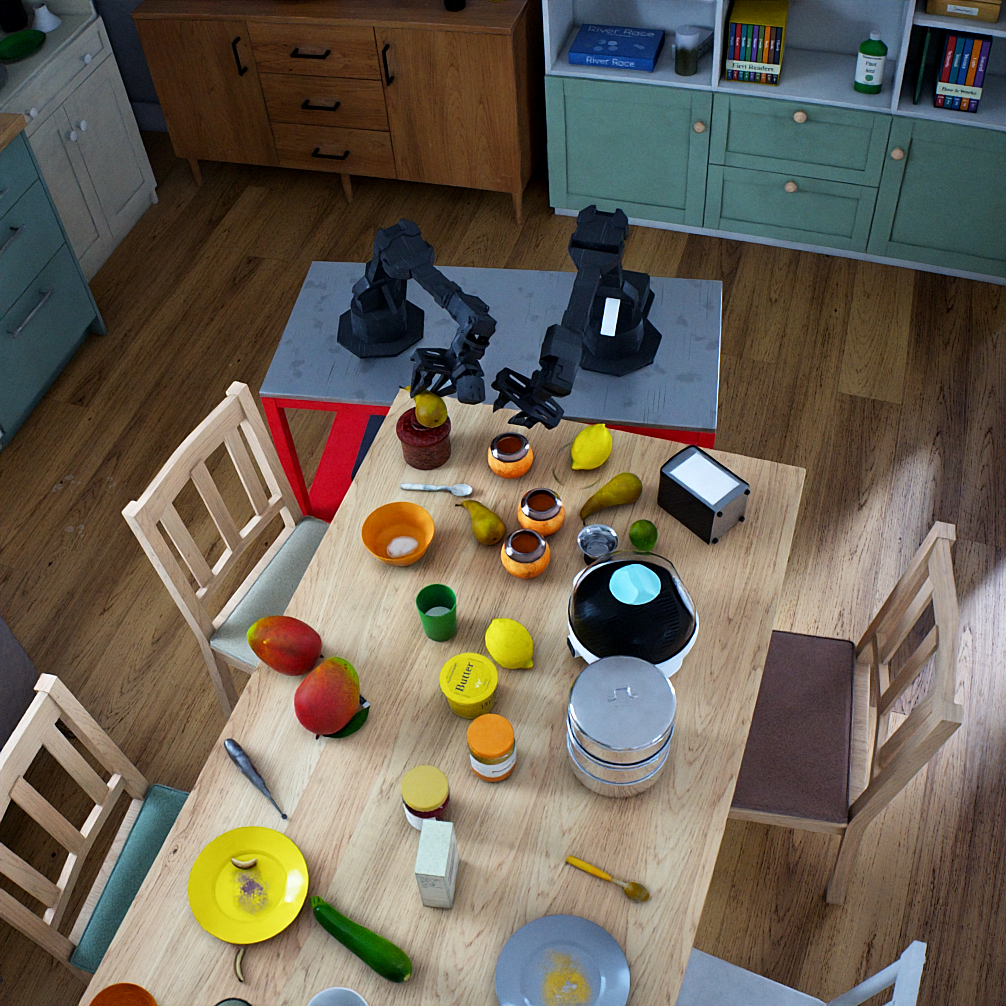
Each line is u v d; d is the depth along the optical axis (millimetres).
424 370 2054
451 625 1956
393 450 2306
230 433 2372
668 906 1610
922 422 2987
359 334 2590
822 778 1973
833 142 3119
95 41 3788
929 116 2921
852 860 2040
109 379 3762
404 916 1685
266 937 1684
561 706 1863
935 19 2725
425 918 1677
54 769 2835
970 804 2291
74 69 3724
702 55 3296
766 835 2361
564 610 1982
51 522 3393
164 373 3727
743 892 2293
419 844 1604
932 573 1807
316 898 1700
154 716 2882
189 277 4036
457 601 2040
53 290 3520
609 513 2097
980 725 2401
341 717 1860
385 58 3462
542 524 2038
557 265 3697
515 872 1695
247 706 1984
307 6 3559
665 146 3399
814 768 1988
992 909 2134
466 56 3379
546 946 1605
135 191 4217
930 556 1828
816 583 2739
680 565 1992
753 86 3144
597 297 2350
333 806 1829
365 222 4046
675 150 3393
